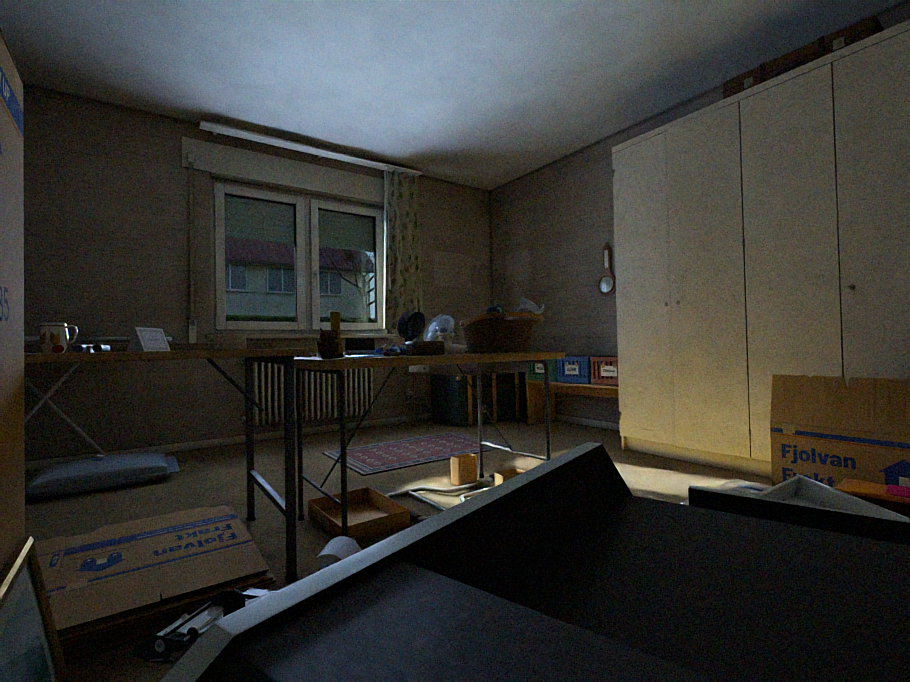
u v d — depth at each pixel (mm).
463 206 5044
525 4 2387
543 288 4584
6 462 837
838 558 286
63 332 1356
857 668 191
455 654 124
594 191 4066
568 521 307
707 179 2671
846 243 2158
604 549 305
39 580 942
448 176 4794
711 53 2828
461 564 212
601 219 4006
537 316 2173
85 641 1136
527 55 2810
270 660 123
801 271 2305
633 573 273
